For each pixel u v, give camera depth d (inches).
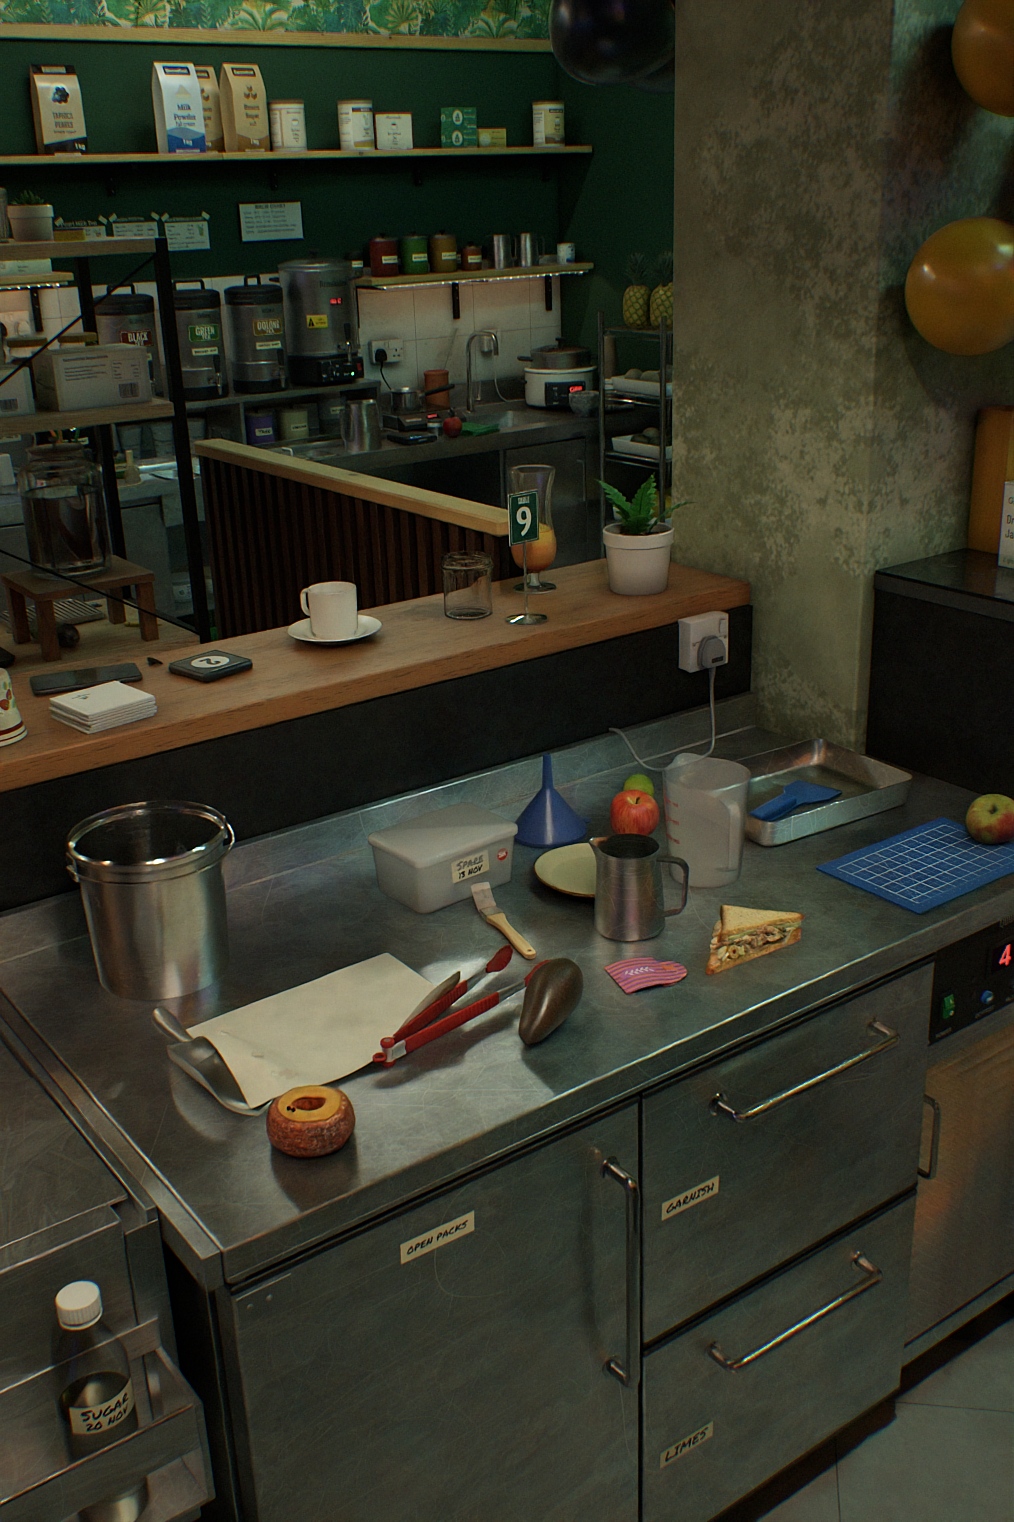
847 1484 86.23
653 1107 65.59
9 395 115.14
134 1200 56.65
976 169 88.23
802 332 91.43
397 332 242.48
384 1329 59.46
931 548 95.61
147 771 77.17
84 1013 69.31
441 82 234.75
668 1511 75.19
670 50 97.72
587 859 82.59
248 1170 57.79
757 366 95.12
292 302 219.61
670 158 230.25
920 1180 82.97
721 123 92.64
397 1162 57.97
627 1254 64.85
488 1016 67.92
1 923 73.64
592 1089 62.86
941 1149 83.83
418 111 233.79
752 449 97.24
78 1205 56.27
